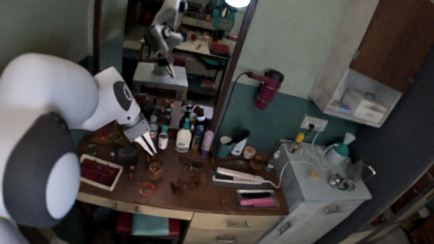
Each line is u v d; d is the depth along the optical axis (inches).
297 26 33.55
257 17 32.47
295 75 39.46
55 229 26.65
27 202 4.52
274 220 39.31
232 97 41.62
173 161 40.49
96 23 28.82
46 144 5.58
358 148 48.05
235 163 44.68
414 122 32.62
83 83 10.25
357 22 28.66
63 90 8.32
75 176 6.68
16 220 4.57
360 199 38.10
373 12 25.05
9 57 14.33
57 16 20.85
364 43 27.60
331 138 50.93
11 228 5.53
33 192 4.68
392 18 24.80
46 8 18.04
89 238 43.10
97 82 20.91
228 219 37.11
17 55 15.49
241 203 36.04
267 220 38.93
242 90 40.82
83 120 11.64
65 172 6.03
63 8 21.57
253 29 33.72
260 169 45.06
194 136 42.48
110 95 18.89
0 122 5.08
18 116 5.78
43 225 5.16
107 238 46.32
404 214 45.61
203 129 41.91
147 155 39.75
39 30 18.11
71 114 9.56
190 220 38.03
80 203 36.42
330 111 36.31
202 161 42.66
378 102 39.22
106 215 48.81
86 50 32.51
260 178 40.81
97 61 32.80
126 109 20.45
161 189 34.41
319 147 49.75
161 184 35.26
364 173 39.85
